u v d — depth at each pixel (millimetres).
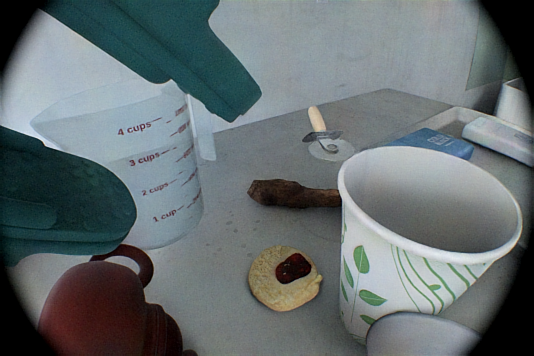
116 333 86
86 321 82
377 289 102
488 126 341
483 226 105
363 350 138
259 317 163
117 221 61
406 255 81
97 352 77
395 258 85
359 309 123
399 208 148
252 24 412
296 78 508
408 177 138
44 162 53
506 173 278
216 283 188
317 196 243
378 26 559
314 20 468
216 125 463
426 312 97
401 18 587
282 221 242
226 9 379
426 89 795
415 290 88
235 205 268
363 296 114
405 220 149
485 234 102
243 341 149
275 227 236
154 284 189
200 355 143
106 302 92
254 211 257
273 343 147
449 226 128
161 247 220
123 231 60
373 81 636
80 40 299
